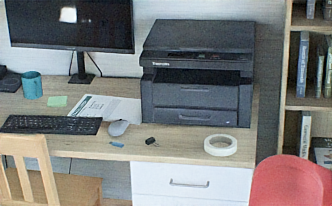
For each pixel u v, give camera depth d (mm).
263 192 797
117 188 3128
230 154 2184
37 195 2512
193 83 2307
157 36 2401
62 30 2609
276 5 2569
